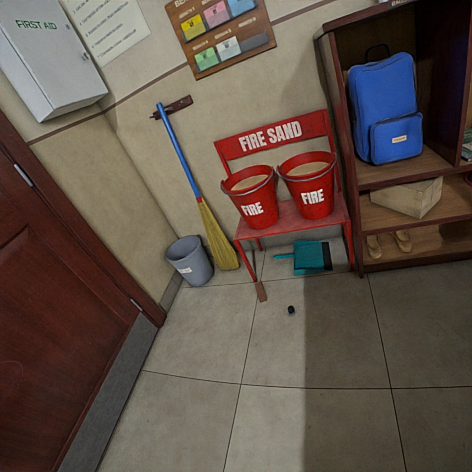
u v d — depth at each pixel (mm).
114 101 1155
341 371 844
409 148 779
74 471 746
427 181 838
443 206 882
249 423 815
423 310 883
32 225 812
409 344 810
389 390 723
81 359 901
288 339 1046
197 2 804
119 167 1285
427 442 572
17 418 640
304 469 641
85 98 939
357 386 778
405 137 758
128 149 1338
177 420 912
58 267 893
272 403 847
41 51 756
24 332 725
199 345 1197
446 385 658
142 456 829
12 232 741
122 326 1146
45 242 858
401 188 888
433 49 646
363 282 1117
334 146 1095
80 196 1032
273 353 1019
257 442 753
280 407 825
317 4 746
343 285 1154
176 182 1429
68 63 865
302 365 926
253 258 1587
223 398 930
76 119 1041
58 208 908
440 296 892
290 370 928
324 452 659
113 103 1164
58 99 818
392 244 1112
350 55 824
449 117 665
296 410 795
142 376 1153
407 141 766
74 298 933
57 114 914
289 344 1025
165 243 1584
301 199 1043
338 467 613
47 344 789
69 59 870
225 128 1155
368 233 960
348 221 1013
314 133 1056
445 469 510
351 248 1105
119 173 1281
